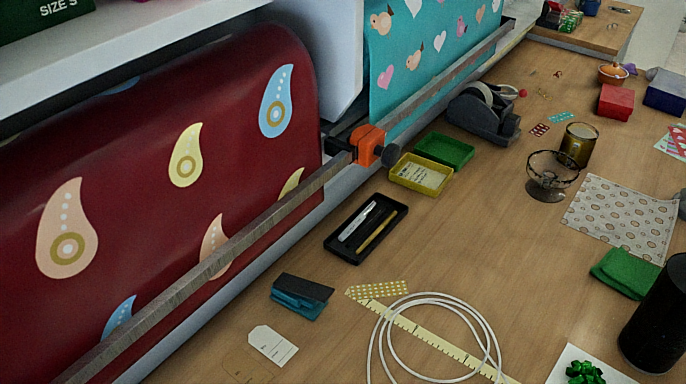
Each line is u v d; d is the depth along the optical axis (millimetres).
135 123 398
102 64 280
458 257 959
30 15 283
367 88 741
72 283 377
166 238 447
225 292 859
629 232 1005
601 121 1353
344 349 802
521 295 884
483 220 1041
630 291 872
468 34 866
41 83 254
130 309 441
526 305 866
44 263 350
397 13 650
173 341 788
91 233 376
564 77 1564
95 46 272
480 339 813
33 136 360
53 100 454
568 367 751
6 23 273
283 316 854
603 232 1006
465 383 751
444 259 956
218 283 540
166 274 465
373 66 637
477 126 1273
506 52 1699
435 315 853
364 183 1140
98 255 389
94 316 408
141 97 411
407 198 1098
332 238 995
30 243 338
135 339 430
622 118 1349
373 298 884
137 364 735
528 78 1555
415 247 981
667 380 740
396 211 1044
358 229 1018
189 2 326
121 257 410
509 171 1173
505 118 1225
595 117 1370
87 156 368
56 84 261
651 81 1415
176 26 312
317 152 605
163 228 439
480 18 886
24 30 284
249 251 566
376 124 678
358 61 578
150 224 424
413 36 697
